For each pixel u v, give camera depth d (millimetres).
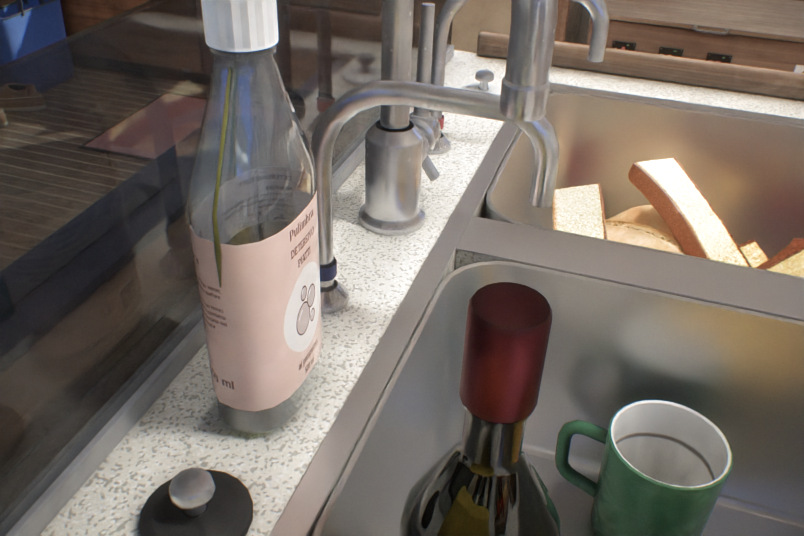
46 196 2404
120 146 2702
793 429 536
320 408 421
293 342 384
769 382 525
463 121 752
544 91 361
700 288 526
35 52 3022
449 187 638
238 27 303
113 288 544
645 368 551
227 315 355
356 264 539
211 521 349
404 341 469
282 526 355
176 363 435
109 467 383
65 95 3082
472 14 2802
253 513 362
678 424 541
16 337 486
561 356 569
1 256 2121
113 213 598
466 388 294
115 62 3308
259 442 399
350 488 389
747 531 561
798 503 564
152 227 601
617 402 572
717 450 517
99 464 382
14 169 2546
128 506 364
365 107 415
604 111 821
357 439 405
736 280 535
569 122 837
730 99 823
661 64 849
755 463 559
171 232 608
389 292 513
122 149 2682
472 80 846
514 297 283
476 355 280
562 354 568
